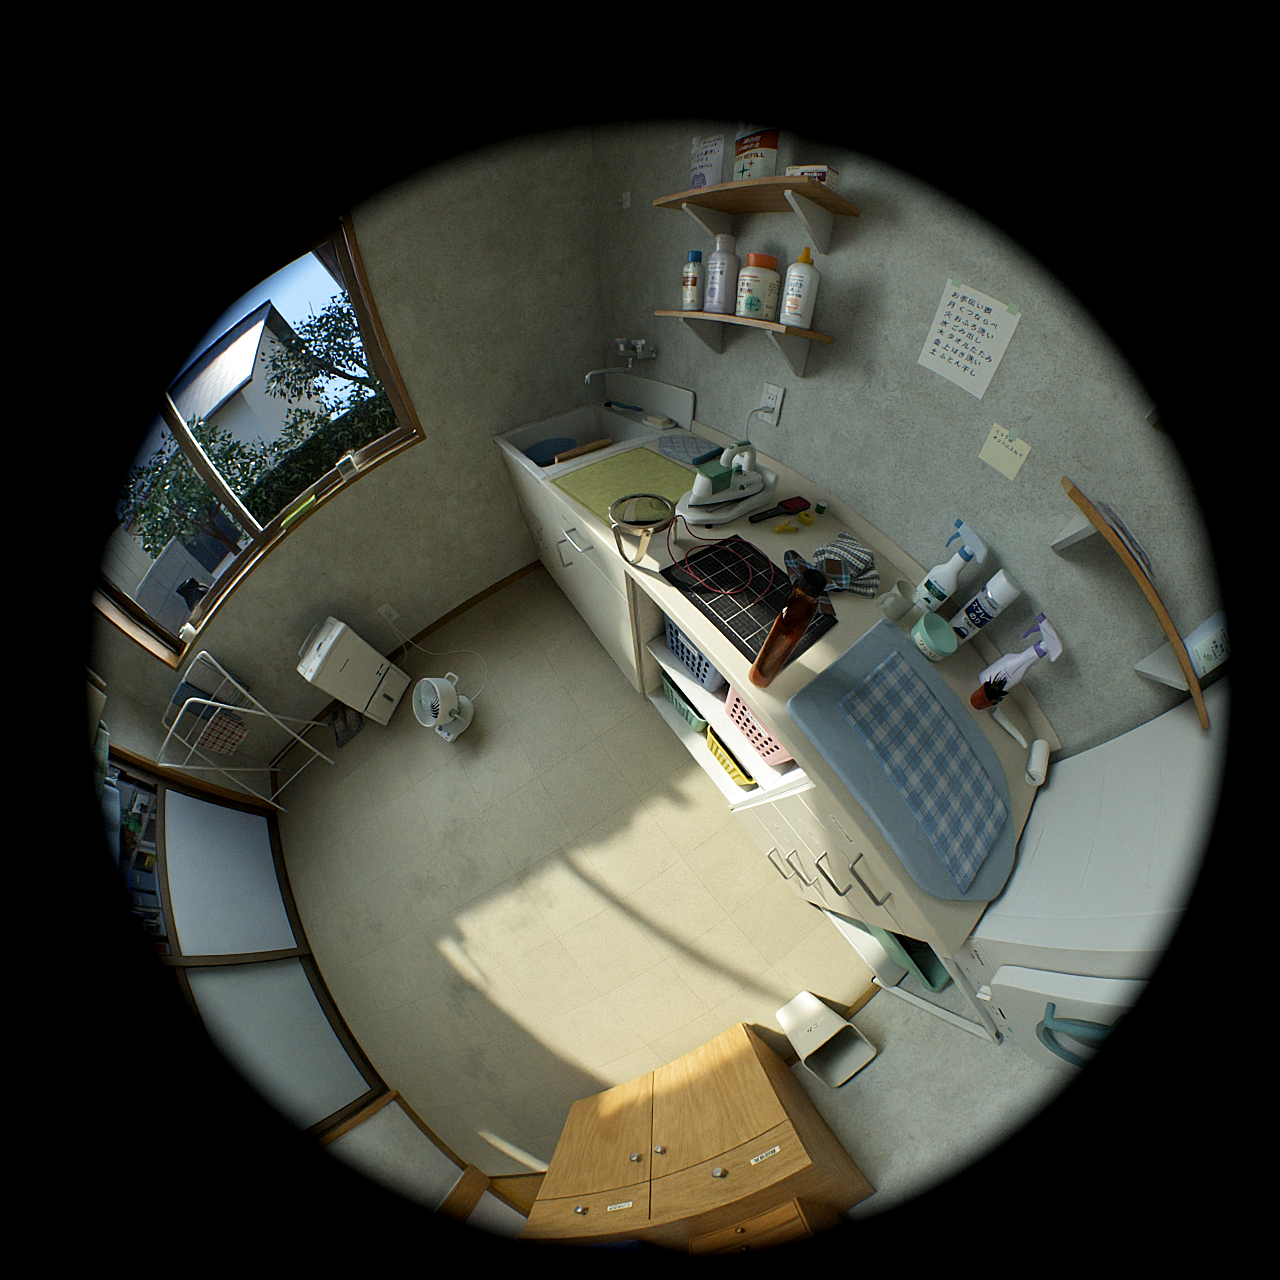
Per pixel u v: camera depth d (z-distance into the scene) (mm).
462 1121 434
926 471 453
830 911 901
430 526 1158
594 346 900
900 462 492
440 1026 725
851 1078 446
